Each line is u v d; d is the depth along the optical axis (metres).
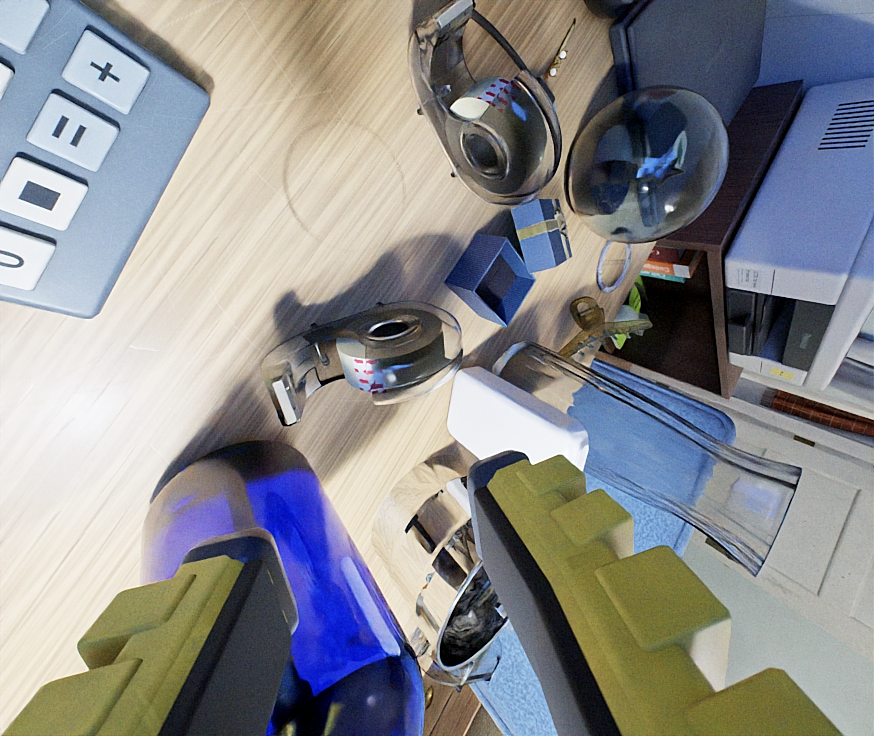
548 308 0.340
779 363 0.646
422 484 0.261
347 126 0.173
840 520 1.704
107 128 0.112
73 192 0.111
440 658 0.208
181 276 0.147
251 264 0.162
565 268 0.340
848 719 1.516
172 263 0.144
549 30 0.241
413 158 0.201
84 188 0.113
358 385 0.165
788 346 0.580
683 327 1.122
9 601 0.140
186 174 0.139
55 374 0.130
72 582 0.152
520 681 0.366
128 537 0.161
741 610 1.834
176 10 0.124
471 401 0.254
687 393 2.355
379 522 0.259
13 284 0.108
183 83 0.123
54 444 0.136
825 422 1.967
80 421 0.139
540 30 0.236
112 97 0.111
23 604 0.143
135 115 0.117
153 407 0.153
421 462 0.281
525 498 0.057
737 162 0.510
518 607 0.051
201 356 0.160
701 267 0.991
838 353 0.523
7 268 0.106
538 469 0.063
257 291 0.167
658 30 0.290
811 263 0.416
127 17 0.118
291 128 0.158
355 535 0.256
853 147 0.449
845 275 0.396
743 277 0.487
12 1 0.094
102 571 0.158
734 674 1.750
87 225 0.117
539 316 0.334
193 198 0.142
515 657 0.376
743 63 0.434
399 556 0.237
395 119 0.188
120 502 0.155
